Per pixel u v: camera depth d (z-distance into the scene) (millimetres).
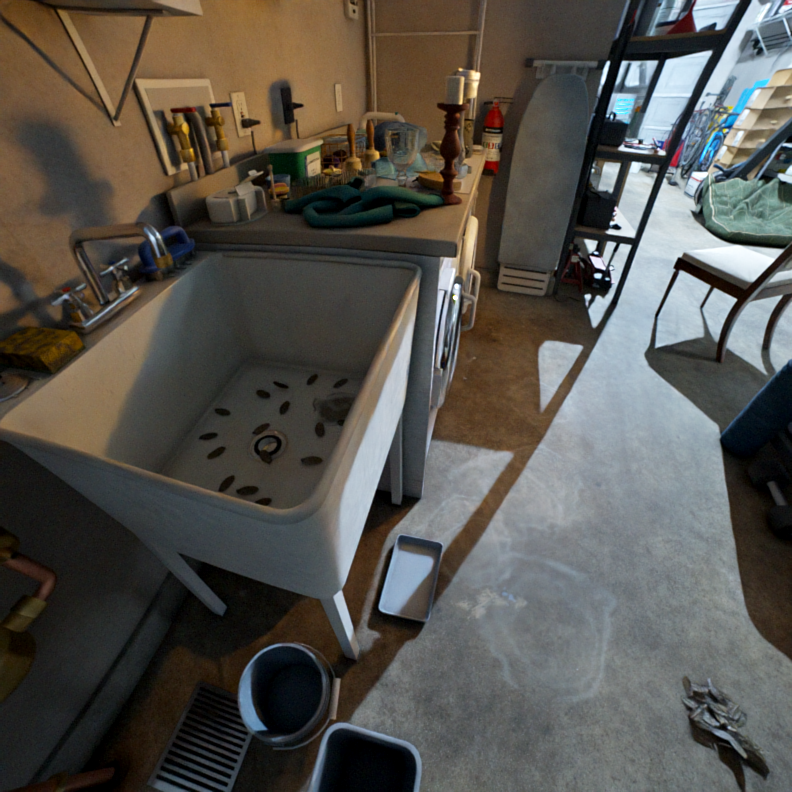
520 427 1592
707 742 820
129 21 641
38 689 680
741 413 1418
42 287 578
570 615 1042
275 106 1115
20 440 419
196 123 783
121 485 430
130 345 639
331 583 553
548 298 2390
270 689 899
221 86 875
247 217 819
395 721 859
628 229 2164
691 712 853
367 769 786
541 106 1603
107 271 615
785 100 3602
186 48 757
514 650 979
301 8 1132
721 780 783
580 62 1525
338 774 745
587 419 1622
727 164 4028
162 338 714
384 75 1770
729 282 1771
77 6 533
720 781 782
